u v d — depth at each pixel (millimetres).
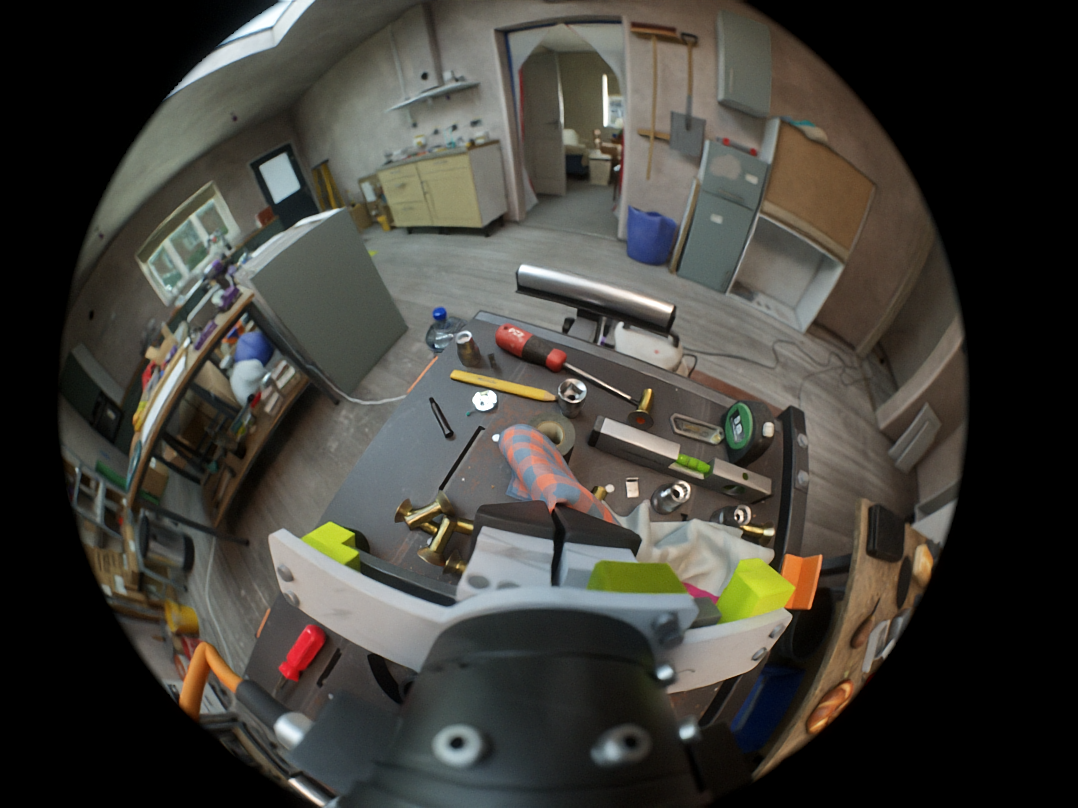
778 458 242
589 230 2219
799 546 159
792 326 1329
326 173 2529
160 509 396
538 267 416
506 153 1808
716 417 291
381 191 2595
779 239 1142
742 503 226
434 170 1767
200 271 1838
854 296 885
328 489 1094
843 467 739
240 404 1401
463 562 225
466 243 2275
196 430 1094
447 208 2086
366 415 1314
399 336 1607
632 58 694
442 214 2167
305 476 1140
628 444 253
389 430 336
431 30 726
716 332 1376
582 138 3669
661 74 715
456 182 1813
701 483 243
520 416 327
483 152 1658
